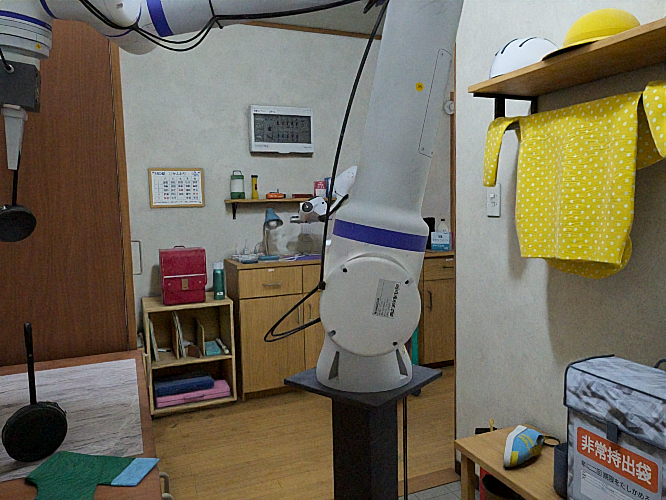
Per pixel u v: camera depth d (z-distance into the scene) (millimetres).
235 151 3570
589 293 1658
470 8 2124
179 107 3405
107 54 1102
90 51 1089
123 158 1131
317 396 3390
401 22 767
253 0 912
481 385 2197
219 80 3492
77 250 1108
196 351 3201
